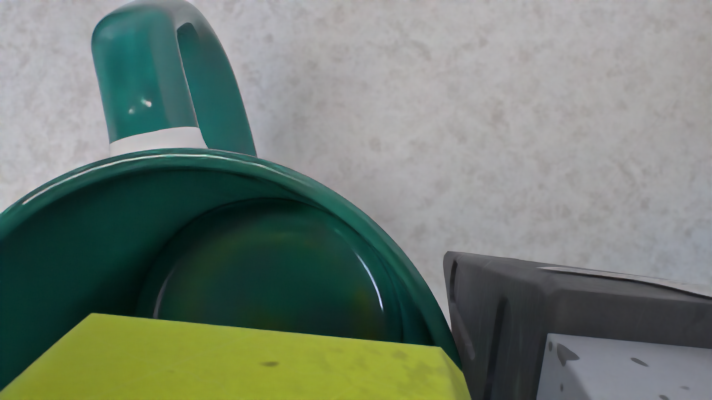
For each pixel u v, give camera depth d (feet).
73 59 0.602
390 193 0.593
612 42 0.596
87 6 0.604
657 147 0.591
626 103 0.593
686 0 0.596
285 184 0.284
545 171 0.592
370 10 0.600
